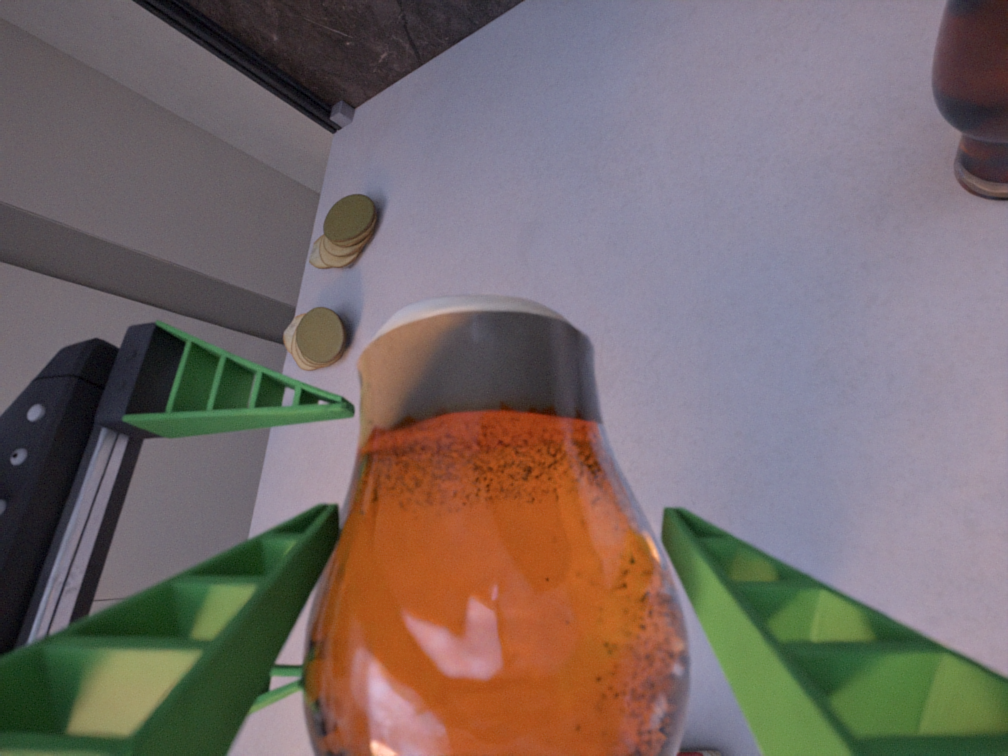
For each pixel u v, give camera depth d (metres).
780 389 0.357
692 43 0.475
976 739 0.051
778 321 0.369
